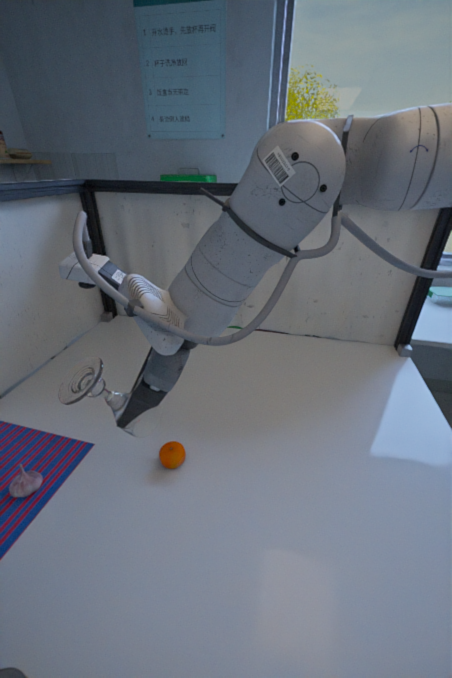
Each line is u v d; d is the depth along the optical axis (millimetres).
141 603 498
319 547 573
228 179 1739
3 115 1738
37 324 1037
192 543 576
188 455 749
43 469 709
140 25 1492
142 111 1671
